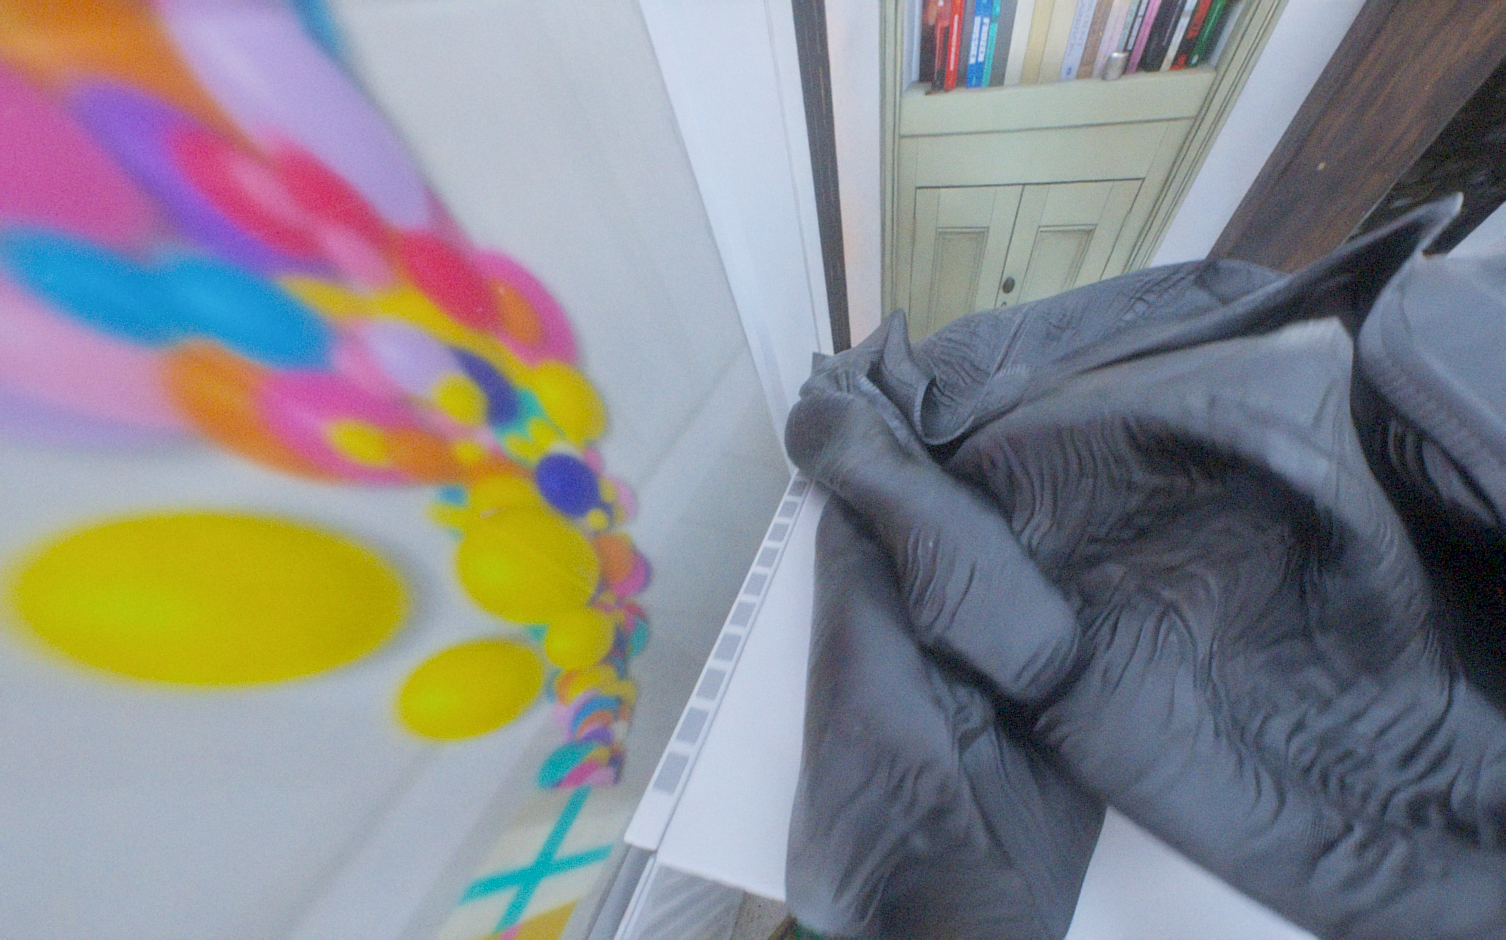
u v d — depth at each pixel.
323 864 0.214
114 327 0.142
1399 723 0.128
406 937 0.258
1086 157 0.929
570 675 0.340
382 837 0.236
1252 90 0.812
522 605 0.289
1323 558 0.119
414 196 0.207
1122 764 0.139
